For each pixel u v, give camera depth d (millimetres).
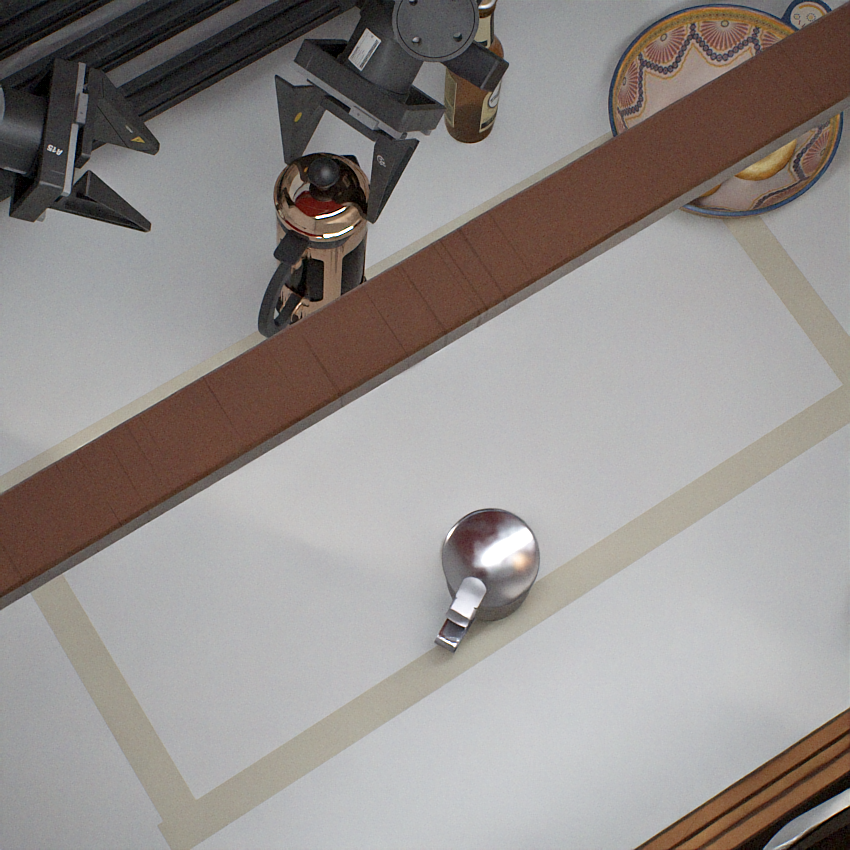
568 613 1626
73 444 1673
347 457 1670
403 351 744
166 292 1719
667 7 1812
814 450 1673
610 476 1665
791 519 1653
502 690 1605
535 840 1566
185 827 1569
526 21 1807
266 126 1771
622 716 1599
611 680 1608
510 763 1586
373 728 1595
